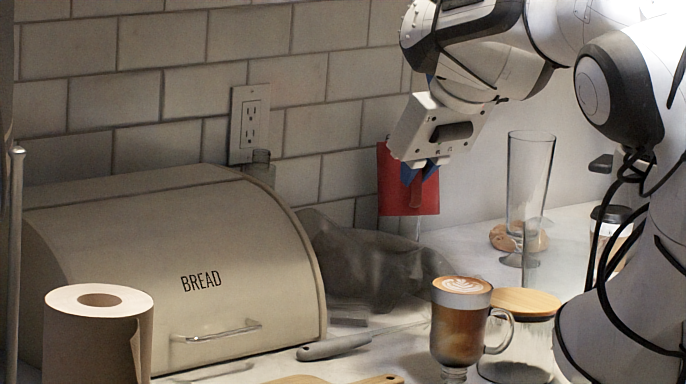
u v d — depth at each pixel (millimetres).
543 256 3113
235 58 2845
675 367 2108
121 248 2483
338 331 2699
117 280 2451
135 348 2062
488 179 3273
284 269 2611
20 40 2601
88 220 2503
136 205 2569
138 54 2729
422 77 3114
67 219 2492
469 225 3253
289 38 2905
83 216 2509
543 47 2144
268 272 2594
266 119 2903
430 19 2289
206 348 2521
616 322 2066
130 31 2711
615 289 2103
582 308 2126
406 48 2325
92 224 2498
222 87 2842
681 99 1945
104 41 2687
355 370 2558
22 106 2625
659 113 1940
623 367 2107
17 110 2622
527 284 2966
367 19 2996
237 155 2883
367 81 3027
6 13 2286
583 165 3424
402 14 3042
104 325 2071
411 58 2322
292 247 2634
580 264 3085
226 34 2823
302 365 2562
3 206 2354
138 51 2728
